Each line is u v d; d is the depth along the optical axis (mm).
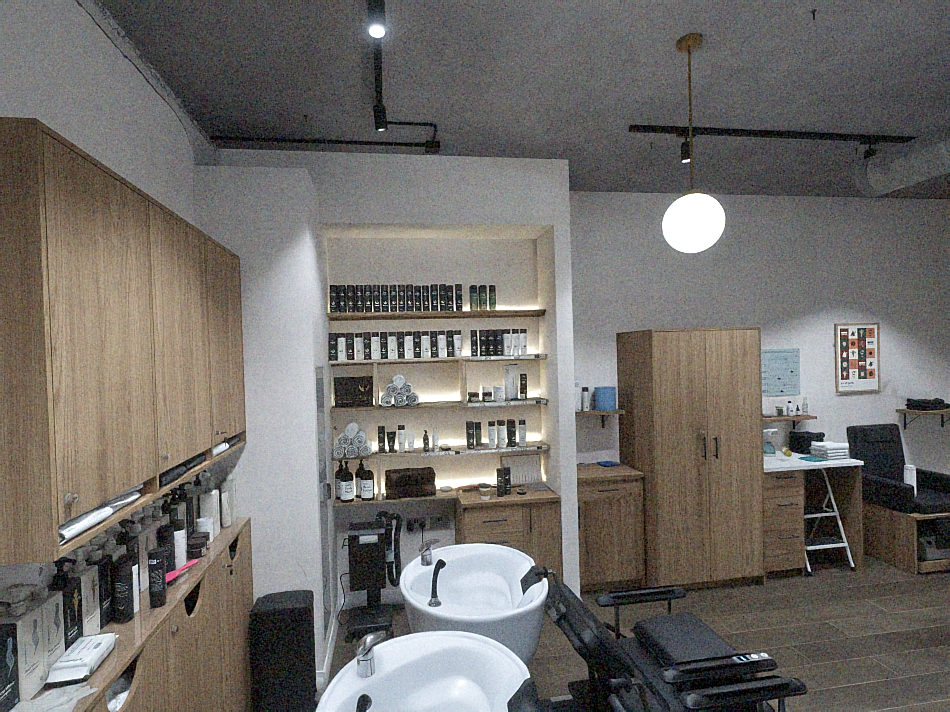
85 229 1318
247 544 2670
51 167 1190
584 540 3799
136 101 2087
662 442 3727
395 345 3564
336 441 3687
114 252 1456
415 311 3564
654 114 2877
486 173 3425
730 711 1944
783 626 3300
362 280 3706
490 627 1716
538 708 1365
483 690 1495
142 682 1524
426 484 3610
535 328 3911
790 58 2356
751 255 4469
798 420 4556
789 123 3046
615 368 4281
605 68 2393
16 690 1235
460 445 3810
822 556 4370
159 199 2274
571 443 3535
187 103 2602
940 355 4784
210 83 2422
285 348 2764
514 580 2142
